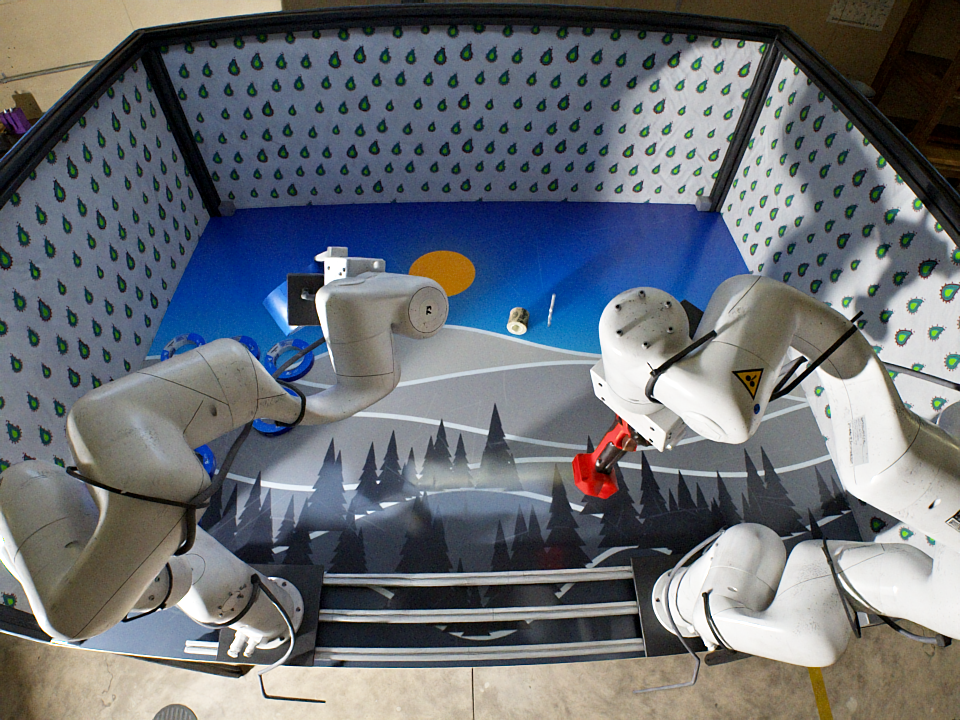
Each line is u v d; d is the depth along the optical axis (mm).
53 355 909
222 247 1479
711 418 375
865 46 1834
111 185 1074
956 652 1579
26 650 1540
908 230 849
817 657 508
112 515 331
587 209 1602
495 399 1178
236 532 979
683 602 796
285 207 1592
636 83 1305
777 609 554
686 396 383
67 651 1556
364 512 1014
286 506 1016
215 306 1337
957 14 1677
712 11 1764
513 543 983
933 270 796
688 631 852
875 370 366
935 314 797
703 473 1074
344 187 1551
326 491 1038
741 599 606
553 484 1057
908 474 342
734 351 374
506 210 1589
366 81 1282
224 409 429
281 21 1105
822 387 1130
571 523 1008
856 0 1682
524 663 855
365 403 550
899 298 883
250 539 972
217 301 1348
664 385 395
